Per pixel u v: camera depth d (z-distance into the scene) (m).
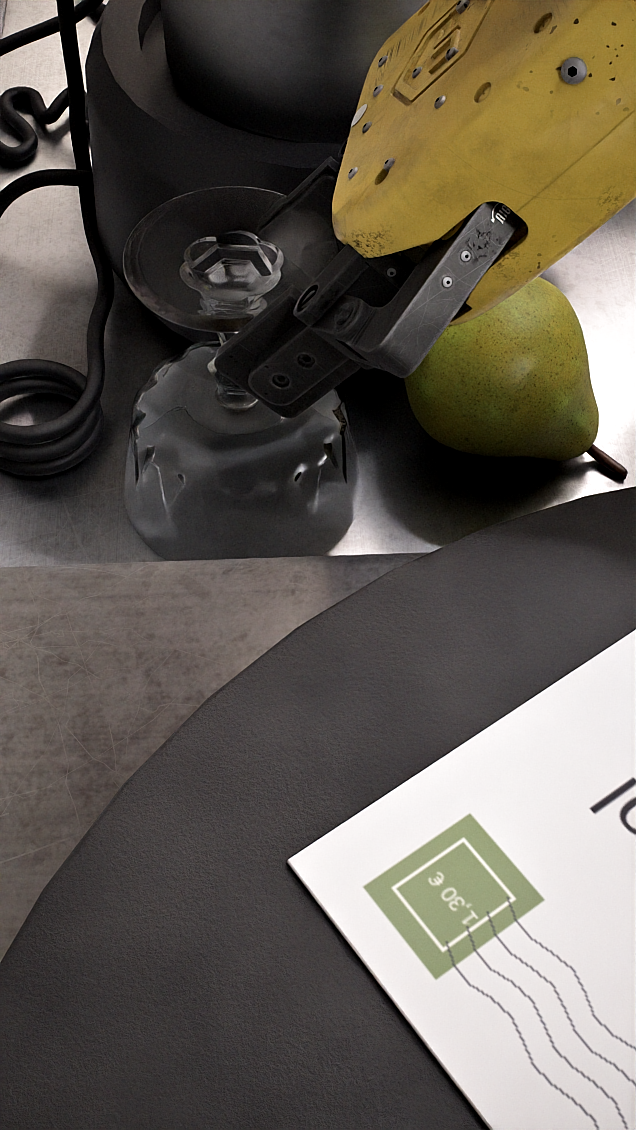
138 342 0.565
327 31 0.458
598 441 0.534
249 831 0.271
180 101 0.497
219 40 0.476
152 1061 0.244
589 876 0.264
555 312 0.483
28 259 0.594
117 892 0.263
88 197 0.581
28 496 0.515
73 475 0.521
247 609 0.357
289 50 0.466
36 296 0.581
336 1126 0.238
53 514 0.510
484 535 0.316
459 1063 0.243
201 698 0.341
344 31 0.458
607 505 0.321
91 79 0.522
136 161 0.501
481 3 0.357
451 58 0.349
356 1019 0.249
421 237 0.348
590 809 0.273
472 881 0.263
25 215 0.612
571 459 0.529
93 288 0.584
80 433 0.517
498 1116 0.237
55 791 0.325
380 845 0.267
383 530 0.507
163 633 0.353
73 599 0.359
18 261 0.594
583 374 0.493
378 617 0.302
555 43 0.311
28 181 0.574
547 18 0.319
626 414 0.543
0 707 0.339
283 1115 0.239
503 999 0.250
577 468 0.526
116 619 0.355
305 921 0.260
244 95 0.488
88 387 0.521
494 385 0.477
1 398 0.534
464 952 0.255
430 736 0.284
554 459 0.518
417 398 0.499
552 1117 0.237
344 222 0.355
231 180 0.482
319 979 0.253
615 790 0.275
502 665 0.295
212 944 0.257
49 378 0.542
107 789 0.326
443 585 0.307
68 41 0.545
